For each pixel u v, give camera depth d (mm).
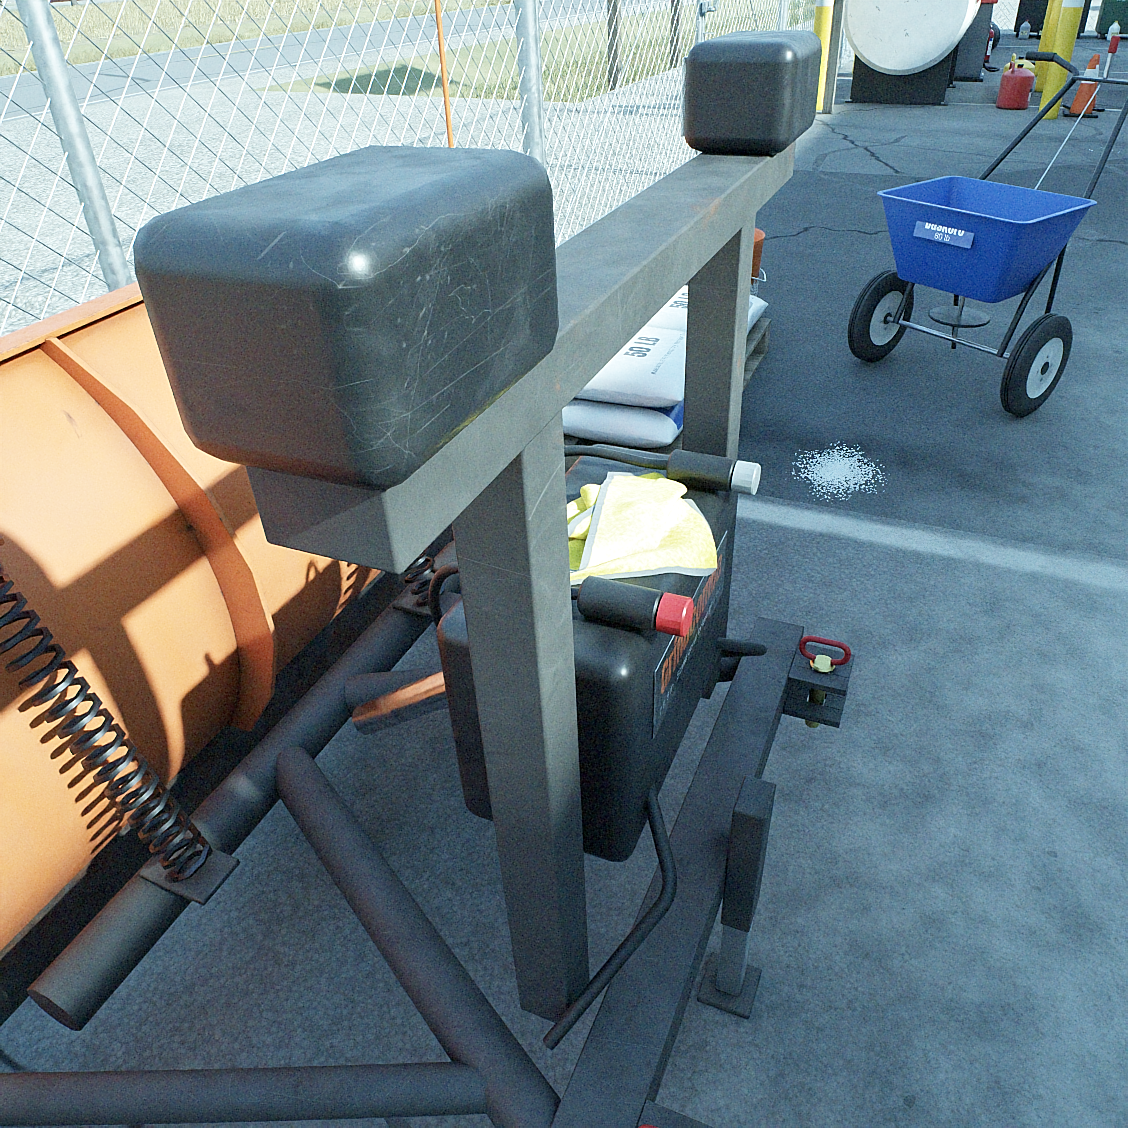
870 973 1310
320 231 308
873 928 1371
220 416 363
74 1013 985
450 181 366
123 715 1133
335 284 306
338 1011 1292
